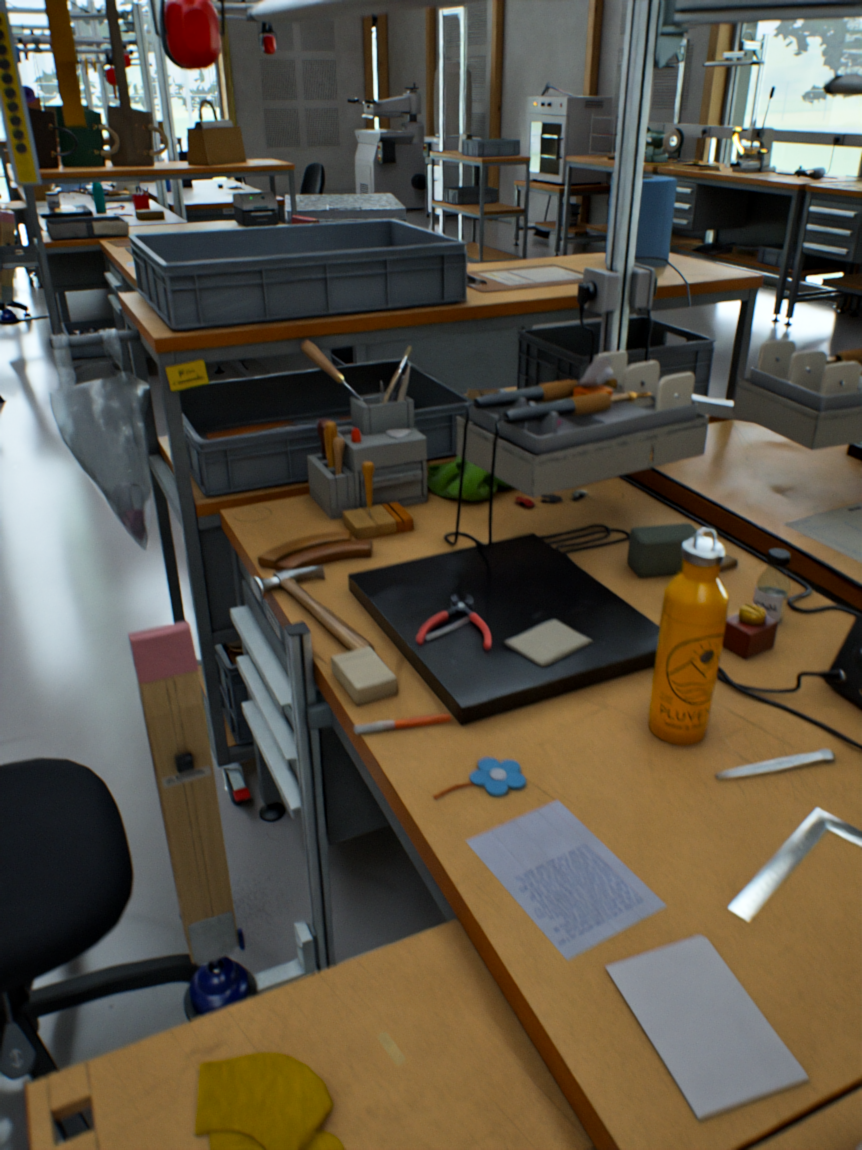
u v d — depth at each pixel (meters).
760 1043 0.785
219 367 5.323
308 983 0.896
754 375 1.742
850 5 1.514
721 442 2.103
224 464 1.807
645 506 1.786
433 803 1.050
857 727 1.173
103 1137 0.766
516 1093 0.798
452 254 1.824
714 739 1.152
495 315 1.895
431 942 0.938
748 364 5.481
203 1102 0.790
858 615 1.216
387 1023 0.857
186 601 2.982
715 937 0.886
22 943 1.221
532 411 1.438
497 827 1.016
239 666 1.782
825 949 0.874
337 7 1.394
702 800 1.054
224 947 1.444
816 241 5.993
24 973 1.214
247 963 1.756
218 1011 0.869
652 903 0.922
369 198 6.288
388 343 3.567
